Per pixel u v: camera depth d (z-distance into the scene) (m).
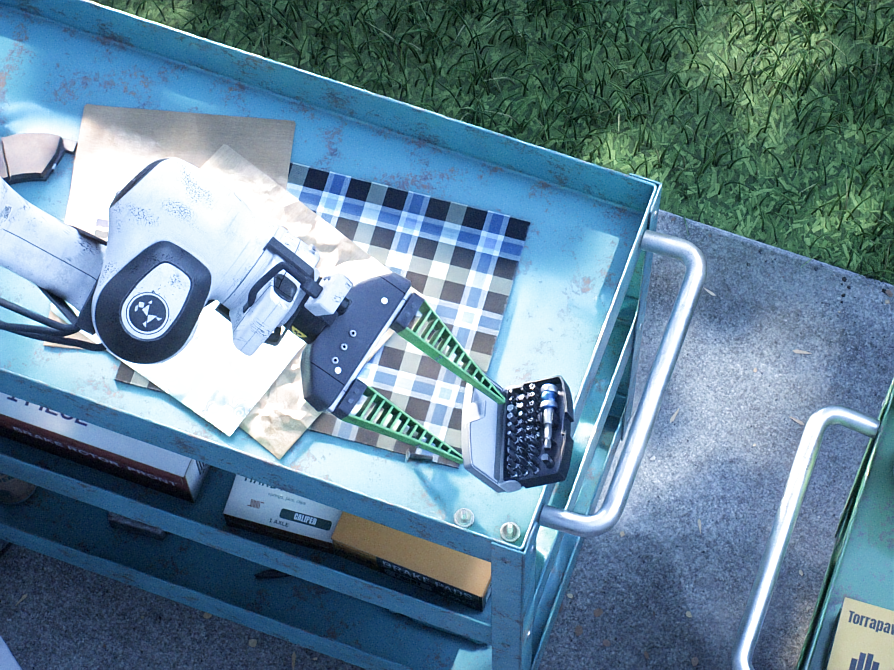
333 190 2.720
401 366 2.637
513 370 2.639
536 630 3.149
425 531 2.539
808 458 2.768
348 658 3.113
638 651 3.280
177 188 2.304
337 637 3.144
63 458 2.918
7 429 2.893
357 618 3.155
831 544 3.340
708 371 3.440
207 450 2.554
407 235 2.699
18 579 3.316
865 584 2.773
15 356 2.643
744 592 3.313
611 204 2.717
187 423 2.613
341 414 2.346
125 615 3.296
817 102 3.571
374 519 2.563
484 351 2.645
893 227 3.519
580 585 3.316
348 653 3.091
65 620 3.293
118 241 2.307
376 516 2.552
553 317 2.663
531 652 3.138
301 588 3.170
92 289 2.332
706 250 3.514
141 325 2.286
